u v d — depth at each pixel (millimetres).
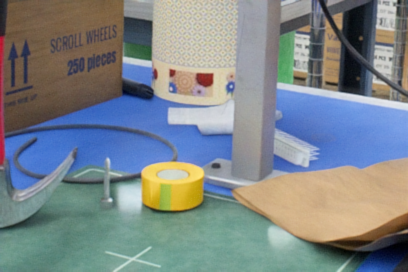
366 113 1120
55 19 1019
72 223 759
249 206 810
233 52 1119
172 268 689
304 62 4323
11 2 960
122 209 792
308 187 838
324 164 936
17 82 981
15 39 970
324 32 1478
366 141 1015
